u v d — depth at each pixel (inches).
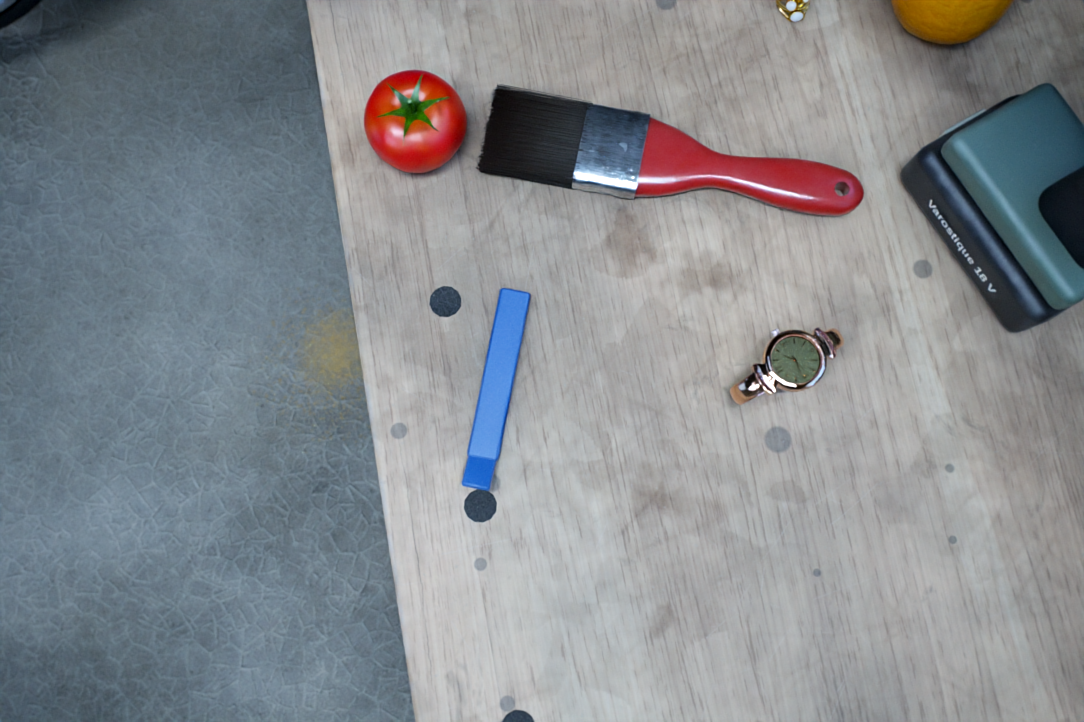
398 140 21.02
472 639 20.60
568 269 22.06
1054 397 21.16
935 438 21.08
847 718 20.05
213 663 54.99
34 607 55.90
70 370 58.50
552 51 23.09
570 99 22.11
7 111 61.87
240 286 59.15
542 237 22.23
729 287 21.86
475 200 22.45
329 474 56.80
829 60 22.82
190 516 56.60
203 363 58.31
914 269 21.80
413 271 22.17
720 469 21.10
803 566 20.66
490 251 22.20
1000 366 21.33
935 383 21.30
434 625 20.68
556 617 20.62
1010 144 19.51
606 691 20.31
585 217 22.28
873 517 20.80
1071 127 19.54
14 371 58.61
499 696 20.36
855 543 20.71
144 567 56.13
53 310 59.25
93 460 57.42
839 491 20.93
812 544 20.74
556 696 20.32
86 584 56.06
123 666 55.12
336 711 54.28
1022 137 19.53
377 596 55.39
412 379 21.70
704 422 21.30
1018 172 19.40
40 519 56.86
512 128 22.08
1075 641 20.19
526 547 20.92
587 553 20.85
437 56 23.17
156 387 58.13
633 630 20.52
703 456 21.17
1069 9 22.87
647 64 22.95
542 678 20.40
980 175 19.47
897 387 21.31
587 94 22.86
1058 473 20.85
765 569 20.67
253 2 62.75
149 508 56.77
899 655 20.25
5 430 57.93
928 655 20.23
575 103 22.14
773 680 20.24
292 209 59.98
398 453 21.40
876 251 21.91
